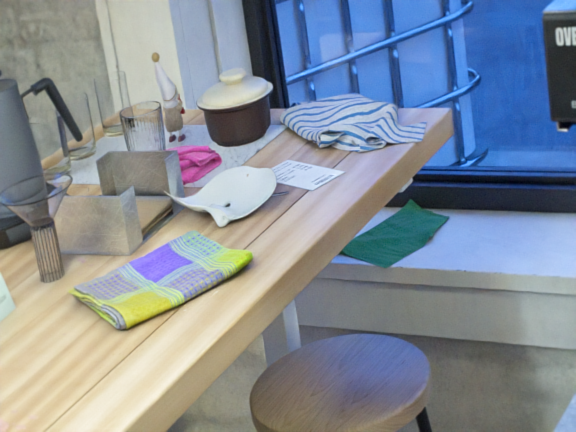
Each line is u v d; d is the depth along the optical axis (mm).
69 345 1941
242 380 3116
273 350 2766
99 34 3018
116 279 2076
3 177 2317
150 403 1744
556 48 1614
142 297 1995
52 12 3064
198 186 2415
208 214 2290
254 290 1985
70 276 2166
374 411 2309
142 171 2361
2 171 2315
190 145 2507
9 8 3128
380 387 2377
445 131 2514
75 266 2199
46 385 1844
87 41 3039
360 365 2461
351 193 2250
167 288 2008
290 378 2468
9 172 2317
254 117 2547
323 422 2309
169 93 2627
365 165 2353
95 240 2216
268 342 2766
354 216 2211
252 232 2183
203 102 2572
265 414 2370
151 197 2355
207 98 2559
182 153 2478
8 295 2090
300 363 2511
